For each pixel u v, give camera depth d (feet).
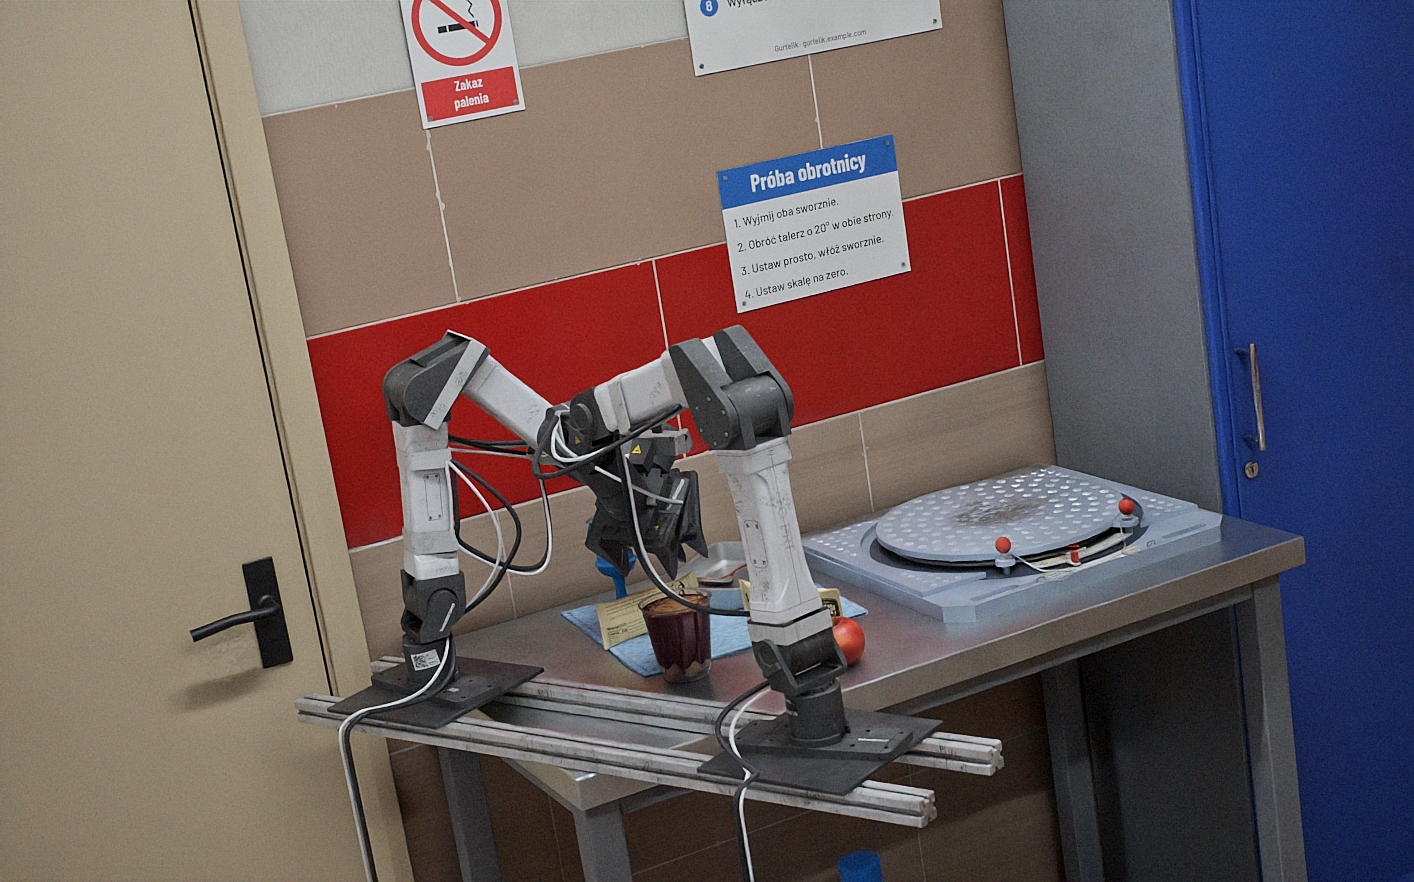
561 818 10.665
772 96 10.601
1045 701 11.702
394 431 9.023
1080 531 9.814
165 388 9.494
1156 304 10.565
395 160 9.800
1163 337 10.579
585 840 8.587
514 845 10.572
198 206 9.442
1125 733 11.715
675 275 10.509
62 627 9.447
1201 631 10.885
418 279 9.931
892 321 11.094
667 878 10.984
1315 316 10.528
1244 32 10.085
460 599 9.087
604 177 10.267
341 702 9.212
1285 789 10.138
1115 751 11.845
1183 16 9.918
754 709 8.479
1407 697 11.177
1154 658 11.304
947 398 11.313
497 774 10.475
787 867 11.296
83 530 9.426
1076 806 11.737
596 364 10.391
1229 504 10.467
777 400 7.768
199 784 9.826
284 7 9.489
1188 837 11.425
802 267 10.807
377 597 10.068
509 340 10.174
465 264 10.021
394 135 9.781
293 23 9.517
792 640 7.814
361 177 9.741
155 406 9.486
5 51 8.994
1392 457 10.887
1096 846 11.840
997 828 11.869
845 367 11.010
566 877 10.725
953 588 9.597
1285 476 10.592
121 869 9.722
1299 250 10.423
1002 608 9.413
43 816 9.531
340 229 9.733
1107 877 12.230
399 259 9.877
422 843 10.352
